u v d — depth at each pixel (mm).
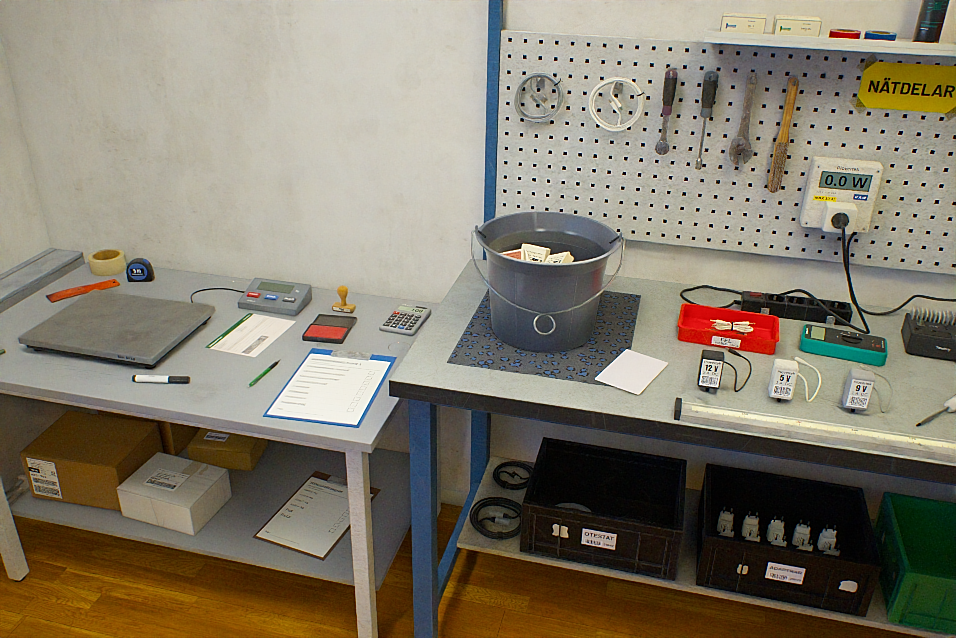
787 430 1561
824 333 1868
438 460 2587
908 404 1677
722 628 2311
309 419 1869
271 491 2457
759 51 1890
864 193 1923
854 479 2355
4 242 2508
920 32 1723
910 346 1844
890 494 2163
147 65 2323
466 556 2542
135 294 2426
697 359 1823
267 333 2228
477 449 2513
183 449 2627
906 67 1830
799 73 1890
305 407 1909
